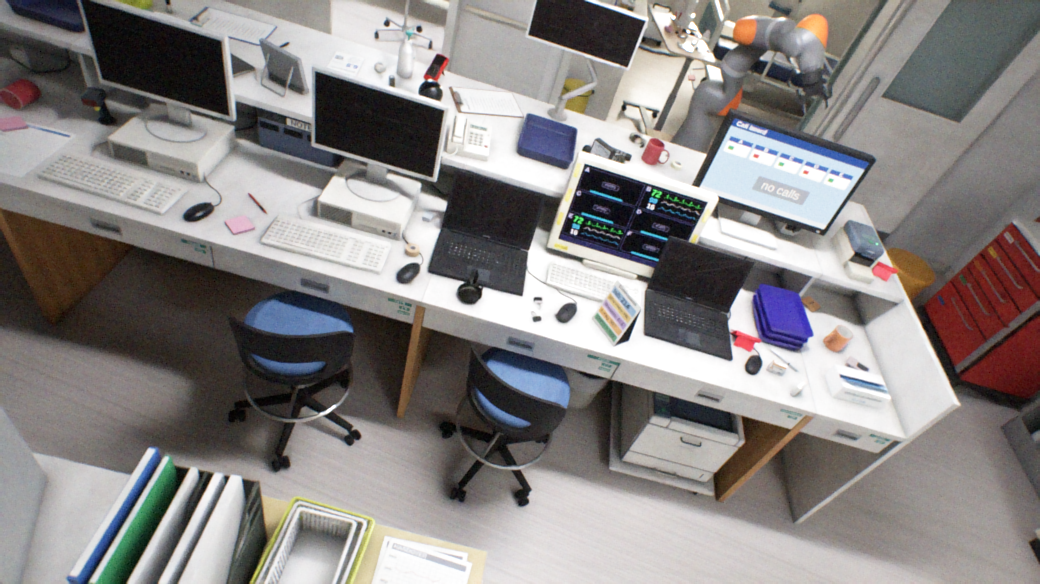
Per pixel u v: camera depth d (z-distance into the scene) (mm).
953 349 3848
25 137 2187
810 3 6970
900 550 2916
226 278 2981
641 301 2460
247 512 1242
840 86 4049
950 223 4620
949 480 3331
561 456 2782
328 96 2090
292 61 2288
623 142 2842
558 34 2545
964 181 4369
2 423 1148
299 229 2191
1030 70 3679
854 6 6930
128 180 2138
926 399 2270
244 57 2487
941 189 4436
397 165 2253
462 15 4036
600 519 2612
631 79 6042
